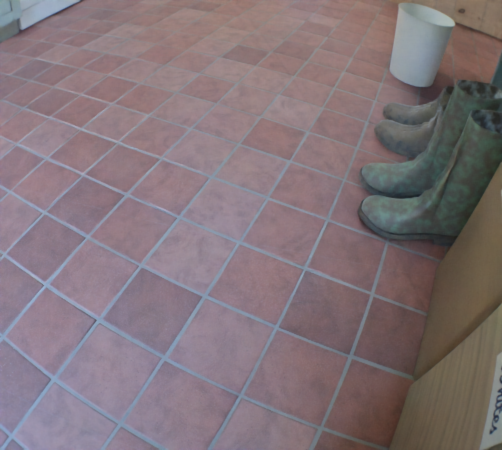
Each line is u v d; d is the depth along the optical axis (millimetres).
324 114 1251
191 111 1240
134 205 951
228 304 770
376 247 874
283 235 898
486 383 343
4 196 959
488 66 1701
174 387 640
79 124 1187
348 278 814
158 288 789
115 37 1687
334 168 1065
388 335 716
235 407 618
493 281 458
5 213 914
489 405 305
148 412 602
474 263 570
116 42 1642
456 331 526
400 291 789
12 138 1139
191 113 1232
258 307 765
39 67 1494
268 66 1476
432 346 611
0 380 606
